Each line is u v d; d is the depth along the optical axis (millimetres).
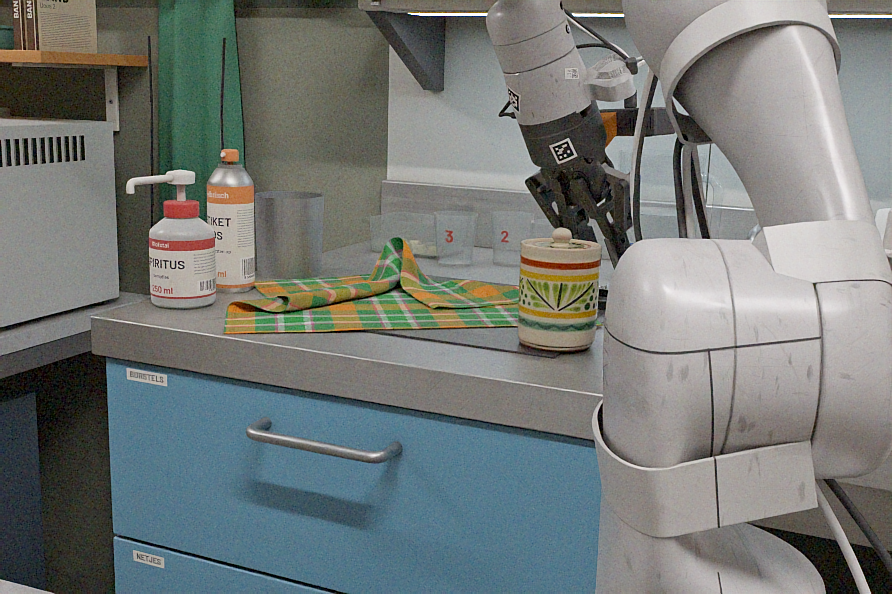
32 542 1714
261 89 1667
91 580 2028
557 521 870
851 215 382
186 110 1689
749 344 353
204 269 1079
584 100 919
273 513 993
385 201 1587
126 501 1069
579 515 861
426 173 1571
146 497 1056
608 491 395
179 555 1052
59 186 1608
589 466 849
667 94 456
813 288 362
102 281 1720
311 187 1661
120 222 1836
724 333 354
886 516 785
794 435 360
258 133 1684
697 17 438
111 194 1716
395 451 908
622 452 380
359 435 936
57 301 1631
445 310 1096
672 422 356
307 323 1022
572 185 960
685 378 353
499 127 1509
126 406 1045
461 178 1549
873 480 754
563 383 856
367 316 1057
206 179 1707
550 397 847
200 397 1004
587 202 962
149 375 1025
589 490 853
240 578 1024
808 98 410
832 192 390
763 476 362
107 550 1995
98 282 1711
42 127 1563
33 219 1567
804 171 404
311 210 1244
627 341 370
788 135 413
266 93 1664
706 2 435
